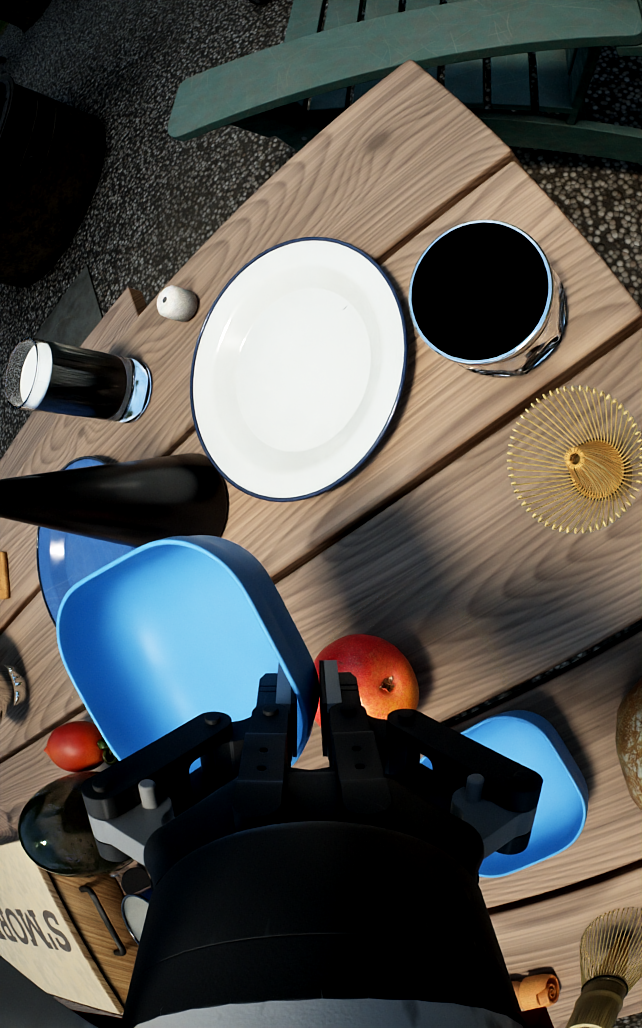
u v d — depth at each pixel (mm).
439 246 346
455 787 164
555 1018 322
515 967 348
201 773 187
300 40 721
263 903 83
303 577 463
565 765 305
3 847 591
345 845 98
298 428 466
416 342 416
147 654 270
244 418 496
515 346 321
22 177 1708
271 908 82
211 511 492
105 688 252
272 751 162
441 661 400
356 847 98
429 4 850
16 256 1941
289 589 470
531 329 315
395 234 426
